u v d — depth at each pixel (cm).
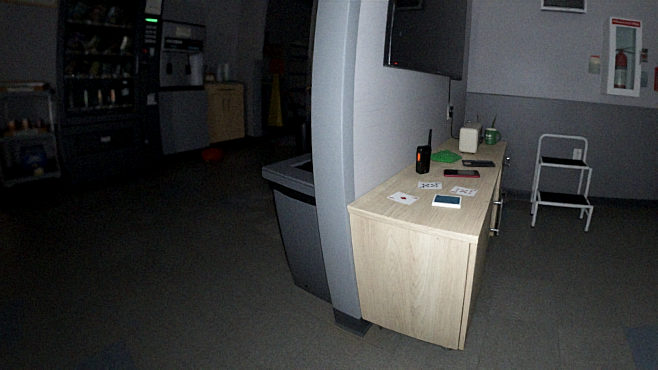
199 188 152.6
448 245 62.4
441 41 119.1
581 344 70.9
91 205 78.2
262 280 88.2
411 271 66.2
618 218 174.5
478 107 218.0
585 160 194.0
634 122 184.9
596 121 193.5
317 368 55.3
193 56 216.0
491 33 210.2
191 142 206.7
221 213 130.3
